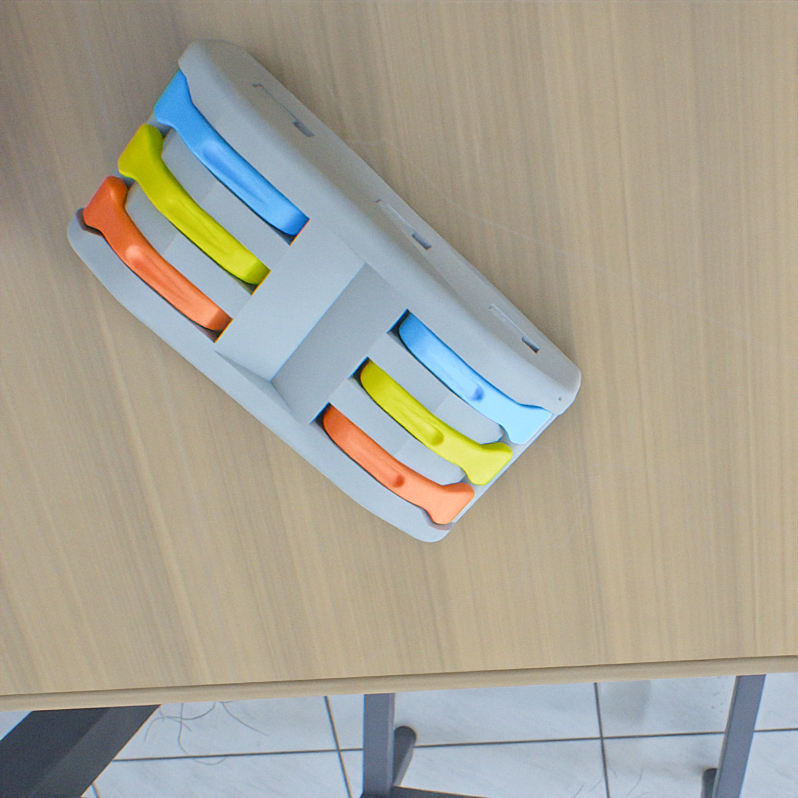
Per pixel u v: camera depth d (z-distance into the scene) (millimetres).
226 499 106
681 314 97
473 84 89
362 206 81
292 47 88
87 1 87
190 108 79
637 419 101
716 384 99
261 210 80
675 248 94
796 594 108
